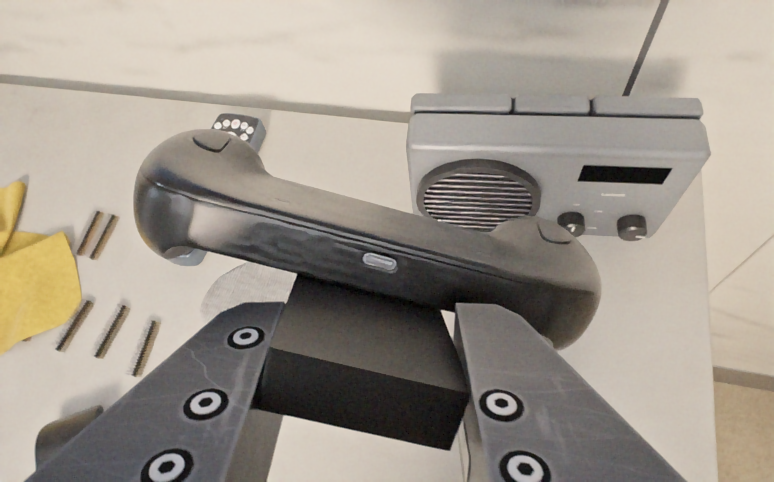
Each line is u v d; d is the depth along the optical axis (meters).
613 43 0.439
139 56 0.590
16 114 0.613
